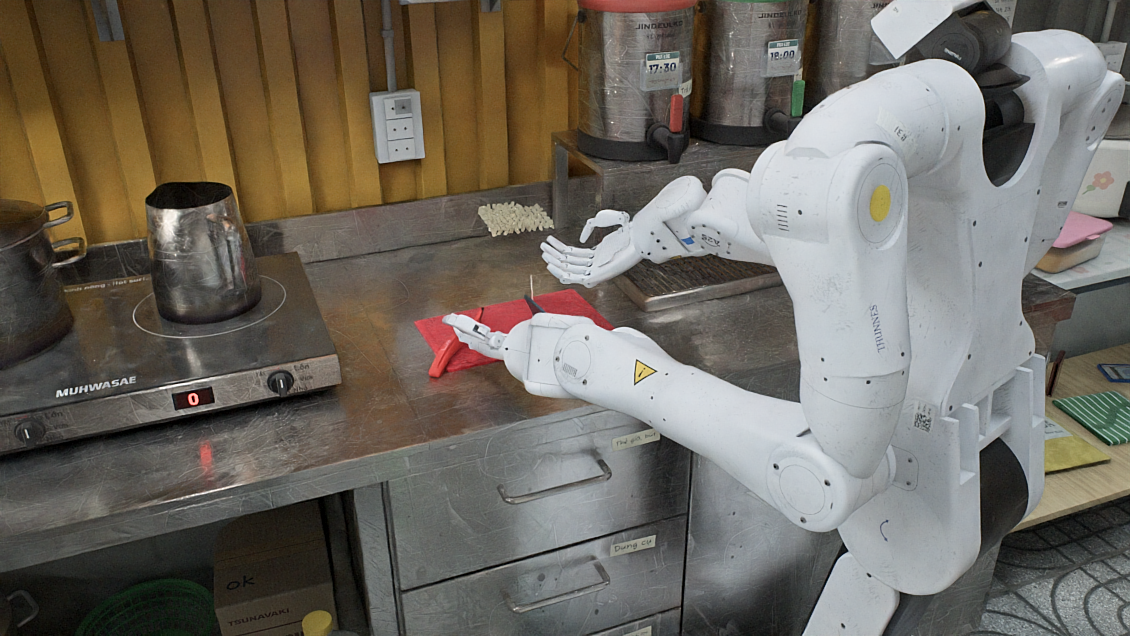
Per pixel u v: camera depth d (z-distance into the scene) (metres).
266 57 1.578
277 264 1.540
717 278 1.629
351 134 1.685
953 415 0.977
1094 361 2.658
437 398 1.304
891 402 0.805
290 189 1.686
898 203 0.788
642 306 1.530
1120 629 2.039
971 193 0.877
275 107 1.617
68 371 1.240
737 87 1.643
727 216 1.240
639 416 1.019
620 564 1.447
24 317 1.243
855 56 1.698
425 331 1.472
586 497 1.363
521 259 1.725
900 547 1.036
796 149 0.788
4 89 1.477
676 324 1.490
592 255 1.447
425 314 1.533
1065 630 2.038
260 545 1.758
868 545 1.071
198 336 1.322
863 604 1.151
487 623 1.396
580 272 1.429
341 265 1.711
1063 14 2.175
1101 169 1.895
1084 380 2.568
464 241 1.804
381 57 1.669
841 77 1.720
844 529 1.091
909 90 0.808
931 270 0.951
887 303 0.778
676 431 0.976
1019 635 2.027
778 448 0.872
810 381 0.823
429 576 1.317
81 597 1.875
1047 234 1.085
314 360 1.270
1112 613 2.081
